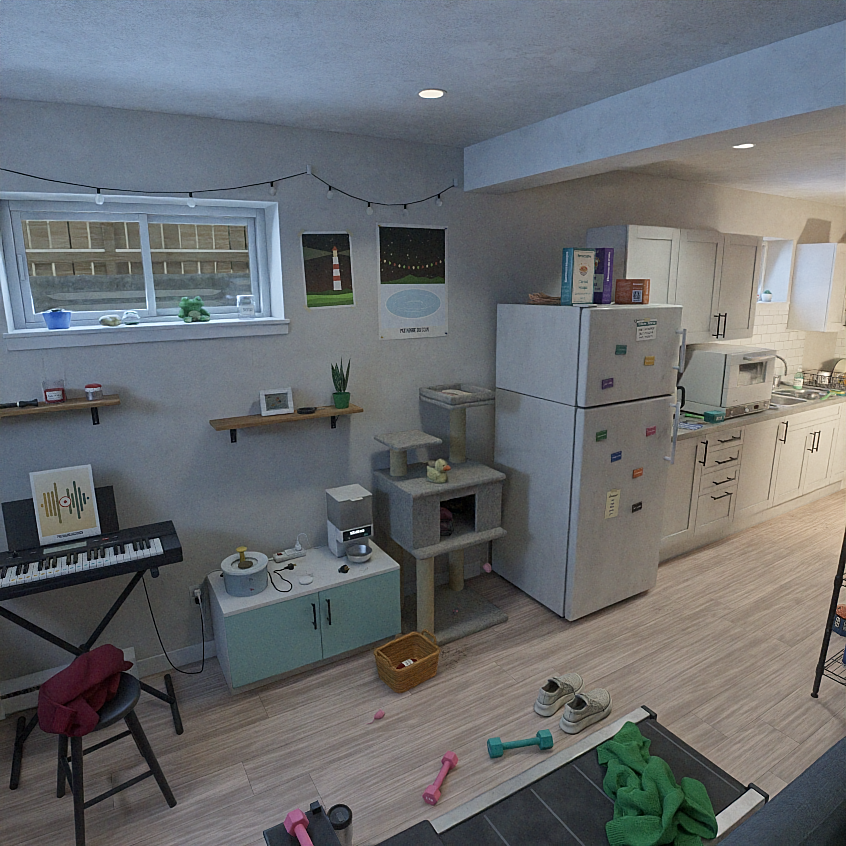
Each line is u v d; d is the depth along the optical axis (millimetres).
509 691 2546
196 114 2283
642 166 3417
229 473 2678
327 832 1472
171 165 2299
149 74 1825
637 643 2870
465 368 3240
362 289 2832
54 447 2287
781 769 2070
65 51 1607
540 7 1418
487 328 3262
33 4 1319
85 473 2275
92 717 1720
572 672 2664
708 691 2507
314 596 2567
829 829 1261
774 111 1622
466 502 3213
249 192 2474
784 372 4540
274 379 2699
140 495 2495
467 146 2924
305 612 2560
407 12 1444
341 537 2760
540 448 3039
